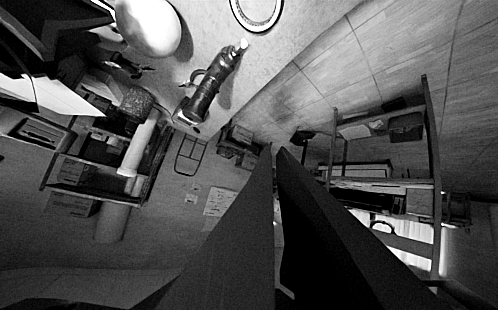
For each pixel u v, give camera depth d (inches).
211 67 7.74
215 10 5.79
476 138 37.49
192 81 11.12
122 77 12.93
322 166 113.19
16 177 39.71
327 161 109.51
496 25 16.91
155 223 69.85
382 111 43.38
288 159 2.55
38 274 39.52
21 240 39.73
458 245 89.34
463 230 89.63
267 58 7.81
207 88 7.49
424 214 23.86
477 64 21.16
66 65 8.89
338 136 64.70
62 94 7.59
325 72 36.56
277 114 64.04
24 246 40.05
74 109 9.75
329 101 46.95
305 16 5.25
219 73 7.85
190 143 82.09
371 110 44.68
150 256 67.39
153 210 69.62
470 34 18.17
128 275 57.52
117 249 59.13
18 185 39.94
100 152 57.07
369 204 76.03
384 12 19.97
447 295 84.80
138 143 17.02
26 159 41.38
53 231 45.36
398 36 22.57
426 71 26.32
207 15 6.07
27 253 40.35
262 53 7.57
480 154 43.63
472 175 59.90
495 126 31.29
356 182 35.94
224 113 15.96
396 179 28.56
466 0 15.63
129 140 52.56
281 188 2.79
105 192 56.55
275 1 4.98
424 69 26.13
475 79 23.38
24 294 33.56
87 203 45.06
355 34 25.31
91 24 3.37
